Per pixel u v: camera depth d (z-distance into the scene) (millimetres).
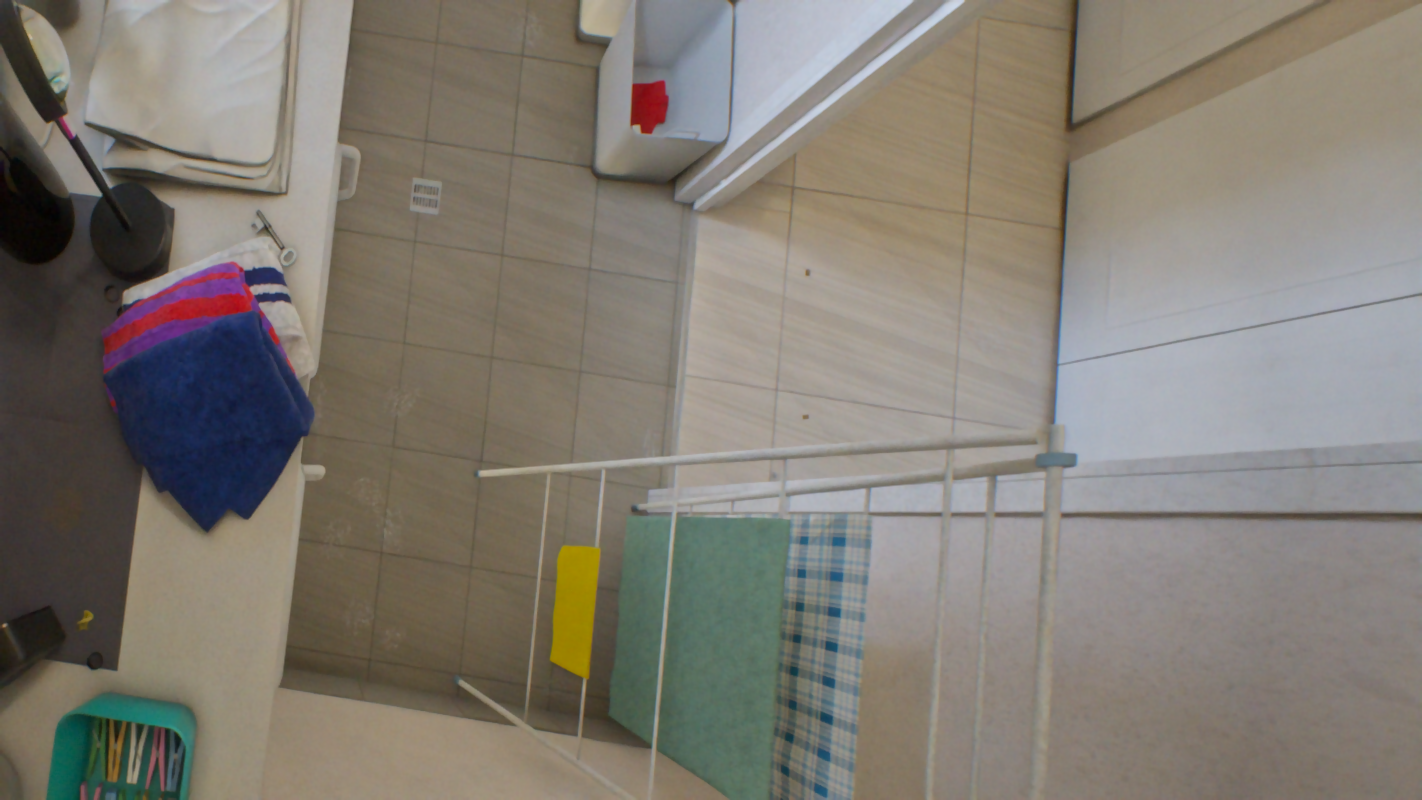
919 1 921
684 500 1194
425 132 1525
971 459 1484
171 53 554
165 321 512
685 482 1482
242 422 513
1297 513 514
